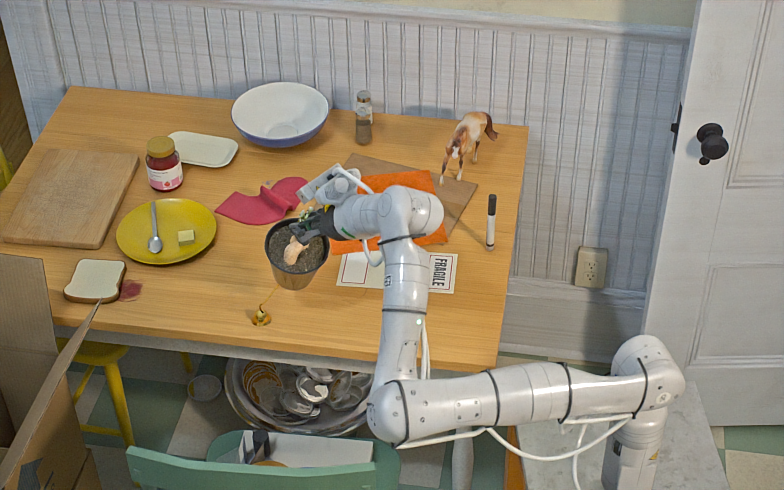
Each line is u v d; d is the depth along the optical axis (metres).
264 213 2.593
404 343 1.896
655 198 2.932
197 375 3.263
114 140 2.793
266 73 2.876
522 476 2.244
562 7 2.641
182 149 2.756
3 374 2.424
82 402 3.196
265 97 2.830
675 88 2.723
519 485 2.470
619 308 3.166
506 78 2.776
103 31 2.870
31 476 2.287
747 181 2.590
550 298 3.177
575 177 2.932
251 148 2.767
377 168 2.702
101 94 2.929
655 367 1.938
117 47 2.893
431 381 1.843
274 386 3.021
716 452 2.227
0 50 4.447
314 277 2.450
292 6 2.724
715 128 2.482
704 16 2.316
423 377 1.928
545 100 2.799
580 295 3.163
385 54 2.786
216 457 2.493
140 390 3.225
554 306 3.198
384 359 1.901
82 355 2.709
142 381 3.249
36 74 2.969
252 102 2.814
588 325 3.224
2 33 4.534
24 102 3.029
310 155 2.746
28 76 2.978
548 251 3.097
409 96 2.851
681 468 2.201
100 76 2.960
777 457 3.045
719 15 2.315
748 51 2.369
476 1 2.665
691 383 2.351
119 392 2.804
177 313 2.378
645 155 2.854
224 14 2.787
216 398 3.203
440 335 2.328
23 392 2.452
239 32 2.811
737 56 2.376
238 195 2.638
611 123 2.811
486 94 2.814
